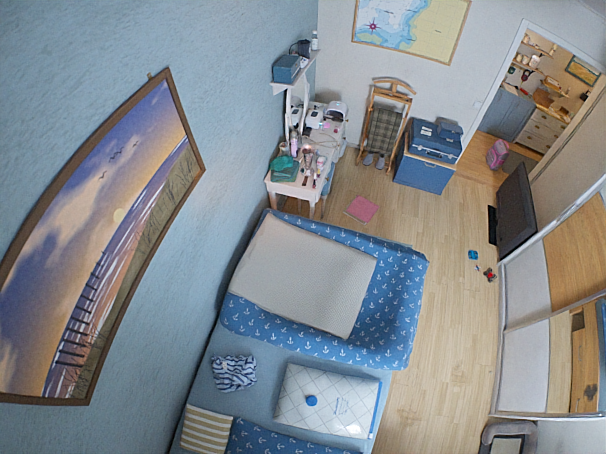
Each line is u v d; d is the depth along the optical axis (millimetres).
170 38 667
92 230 618
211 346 1584
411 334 1521
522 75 2867
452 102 2334
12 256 366
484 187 3048
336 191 2910
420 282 1713
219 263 1614
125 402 858
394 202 2859
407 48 2016
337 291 1721
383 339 1474
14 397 339
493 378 1908
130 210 762
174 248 1095
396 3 1683
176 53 726
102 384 722
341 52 2259
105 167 612
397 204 2847
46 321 480
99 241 654
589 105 1629
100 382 711
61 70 377
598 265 1151
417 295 1669
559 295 1482
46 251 470
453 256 2539
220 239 1547
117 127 608
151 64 646
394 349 1406
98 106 527
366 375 1522
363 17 1882
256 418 1369
